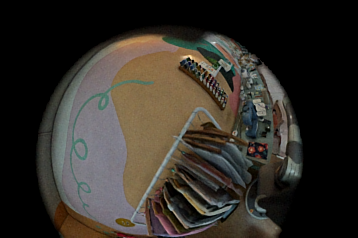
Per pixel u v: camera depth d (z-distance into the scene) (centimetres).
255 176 66.2
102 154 44.3
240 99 66.7
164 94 45.2
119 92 34.2
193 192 35.9
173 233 27.4
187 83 45.6
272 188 10.3
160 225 36.1
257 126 39.3
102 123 37.8
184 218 29.1
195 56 33.8
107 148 44.7
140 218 75.6
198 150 42.2
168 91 45.0
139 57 22.7
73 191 35.7
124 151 49.9
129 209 66.4
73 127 25.3
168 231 28.2
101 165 46.0
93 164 42.9
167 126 54.1
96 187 48.2
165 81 41.0
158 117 50.1
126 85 33.7
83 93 18.6
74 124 25.1
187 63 30.0
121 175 54.0
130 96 38.5
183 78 42.9
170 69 36.7
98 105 31.3
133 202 65.0
